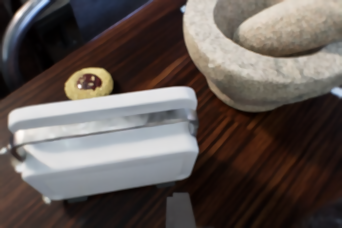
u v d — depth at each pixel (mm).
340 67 312
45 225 332
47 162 264
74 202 346
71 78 433
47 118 260
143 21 525
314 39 316
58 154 268
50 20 1609
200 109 420
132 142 275
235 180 362
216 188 356
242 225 332
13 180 361
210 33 340
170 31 511
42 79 450
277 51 354
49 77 452
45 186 292
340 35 304
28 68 996
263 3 409
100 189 333
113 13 598
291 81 302
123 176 307
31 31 1256
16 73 490
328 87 322
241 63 313
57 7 1824
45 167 262
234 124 406
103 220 335
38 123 265
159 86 443
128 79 450
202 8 365
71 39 1831
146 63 469
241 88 323
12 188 355
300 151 384
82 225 332
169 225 77
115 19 609
